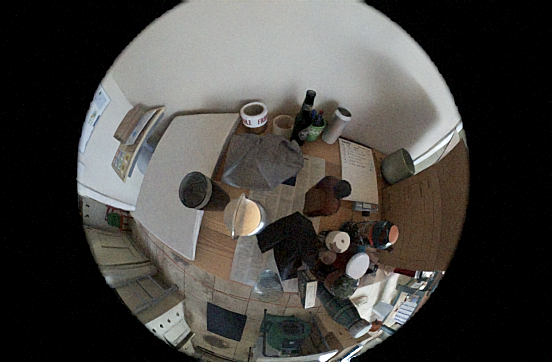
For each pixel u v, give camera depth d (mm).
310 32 141
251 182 397
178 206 330
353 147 460
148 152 578
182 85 350
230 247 326
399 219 247
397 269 220
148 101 394
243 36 175
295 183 404
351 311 99
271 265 309
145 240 864
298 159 427
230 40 185
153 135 774
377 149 489
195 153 403
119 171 278
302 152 447
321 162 434
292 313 698
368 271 257
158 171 375
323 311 678
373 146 484
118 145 357
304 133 373
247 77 337
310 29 131
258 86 373
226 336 432
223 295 769
